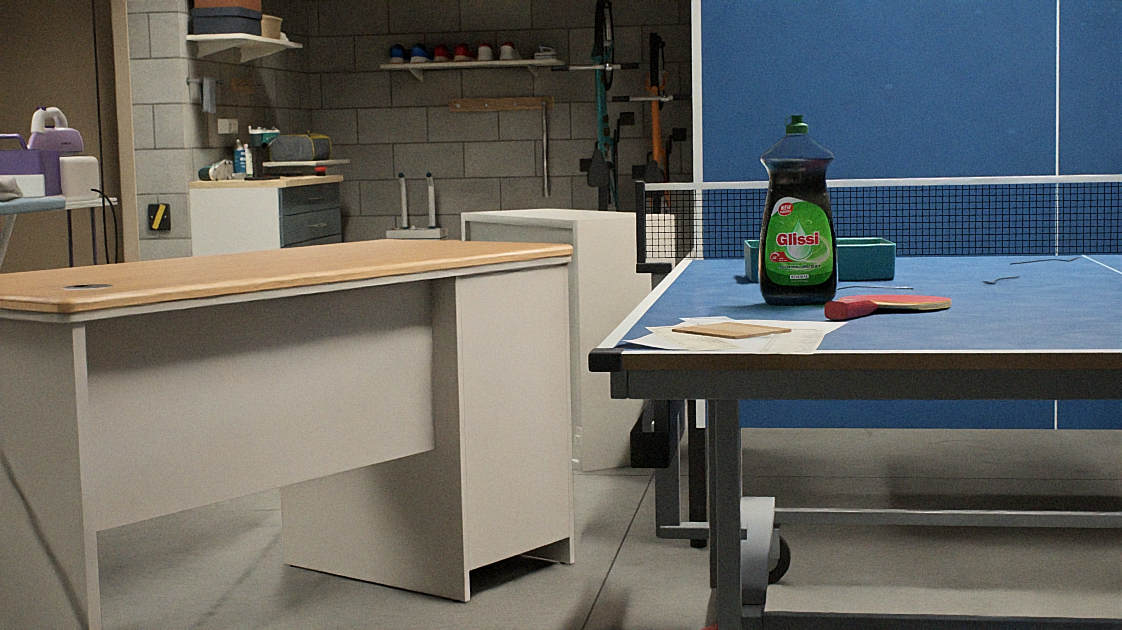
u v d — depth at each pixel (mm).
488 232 5320
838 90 3439
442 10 8831
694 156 3497
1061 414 3419
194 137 7288
